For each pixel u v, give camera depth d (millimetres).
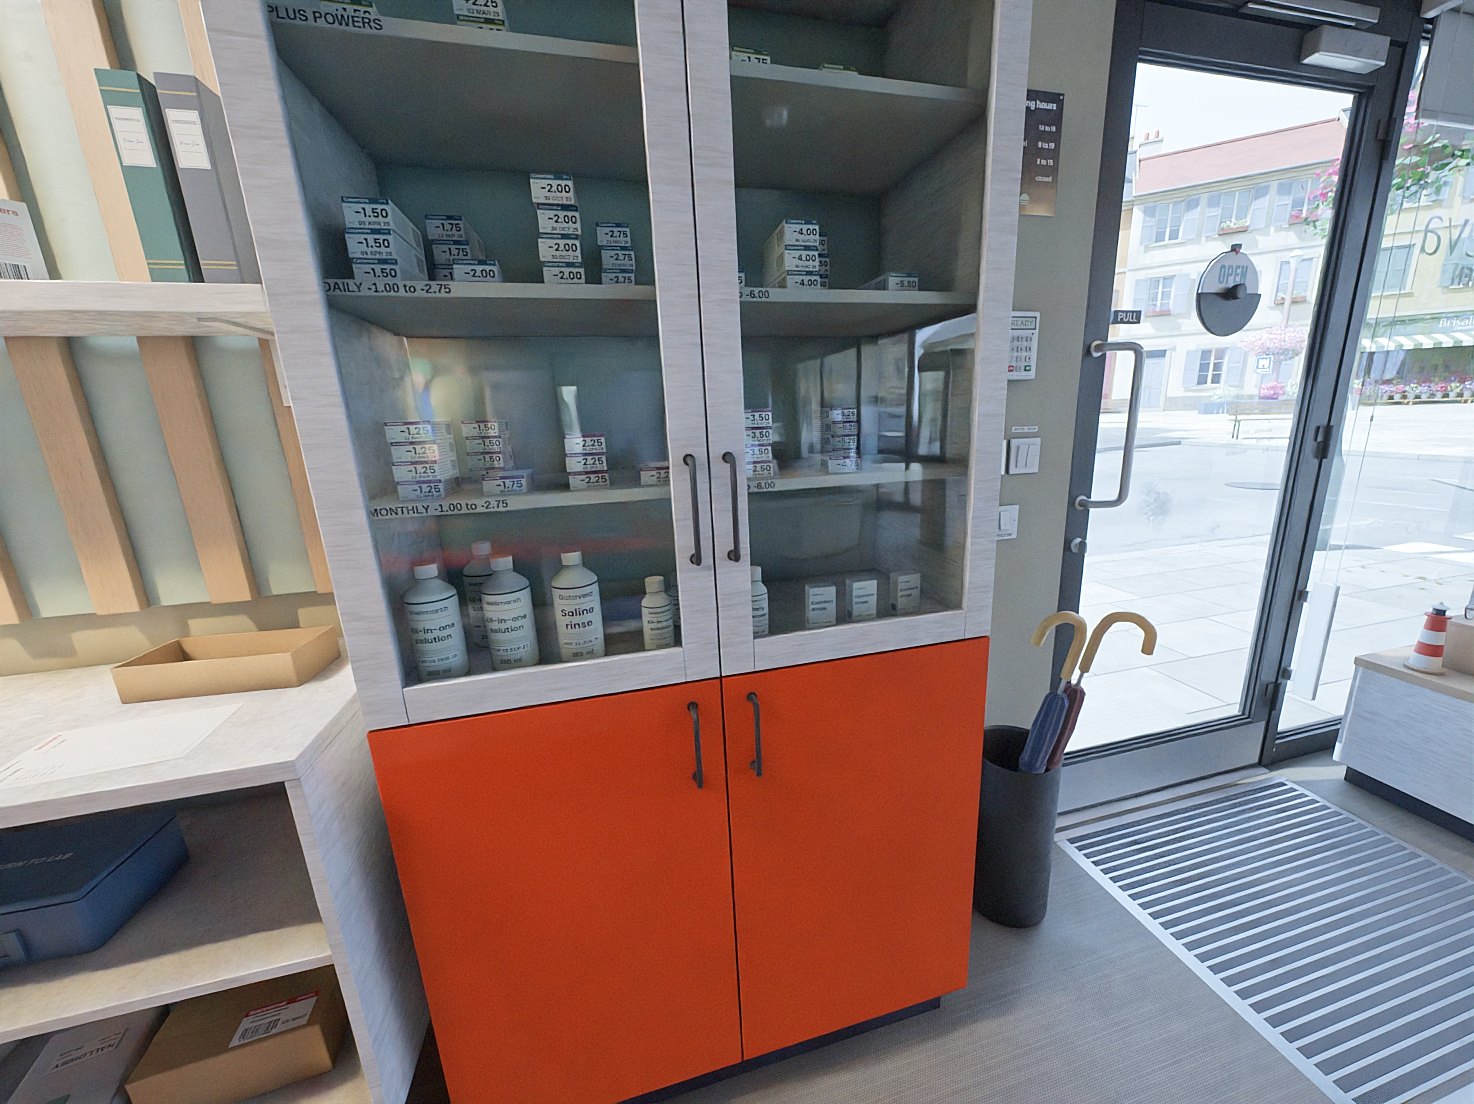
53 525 914
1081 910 1461
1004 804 1348
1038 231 1275
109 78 661
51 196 829
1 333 808
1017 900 1394
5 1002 709
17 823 622
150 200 694
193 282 726
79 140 824
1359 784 1874
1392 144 1522
